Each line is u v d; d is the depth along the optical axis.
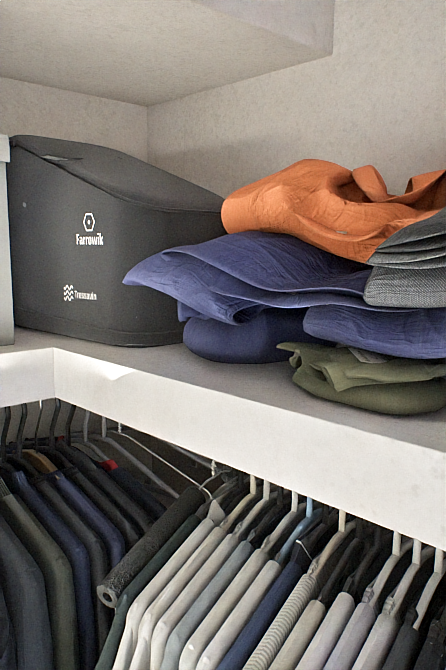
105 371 0.656
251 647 0.529
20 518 0.743
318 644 0.512
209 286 0.554
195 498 0.750
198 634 0.547
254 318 0.582
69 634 0.687
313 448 0.448
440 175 0.621
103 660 0.593
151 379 0.593
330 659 0.497
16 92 1.090
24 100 1.102
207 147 1.165
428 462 0.379
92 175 0.771
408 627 0.511
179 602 0.589
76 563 0.703
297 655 0.512
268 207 0.607
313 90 0.968
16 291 0.900
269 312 0.650
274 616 0.562
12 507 0.759
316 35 0.901
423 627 0.570
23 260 0.875
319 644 0.512
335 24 0.924
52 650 0.689
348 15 0.906
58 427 1.236
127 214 0.722
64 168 0.799
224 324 0.642
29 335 0.841
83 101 1.185
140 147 1.292
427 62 0.823
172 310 0.747
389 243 0.417
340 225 0.596
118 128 1.249
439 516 0.378
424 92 0.831
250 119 1.075
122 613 0.607
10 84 1.081
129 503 0.808
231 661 0.513
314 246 0.631
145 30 0.833
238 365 0.641
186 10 0.761
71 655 0.692
